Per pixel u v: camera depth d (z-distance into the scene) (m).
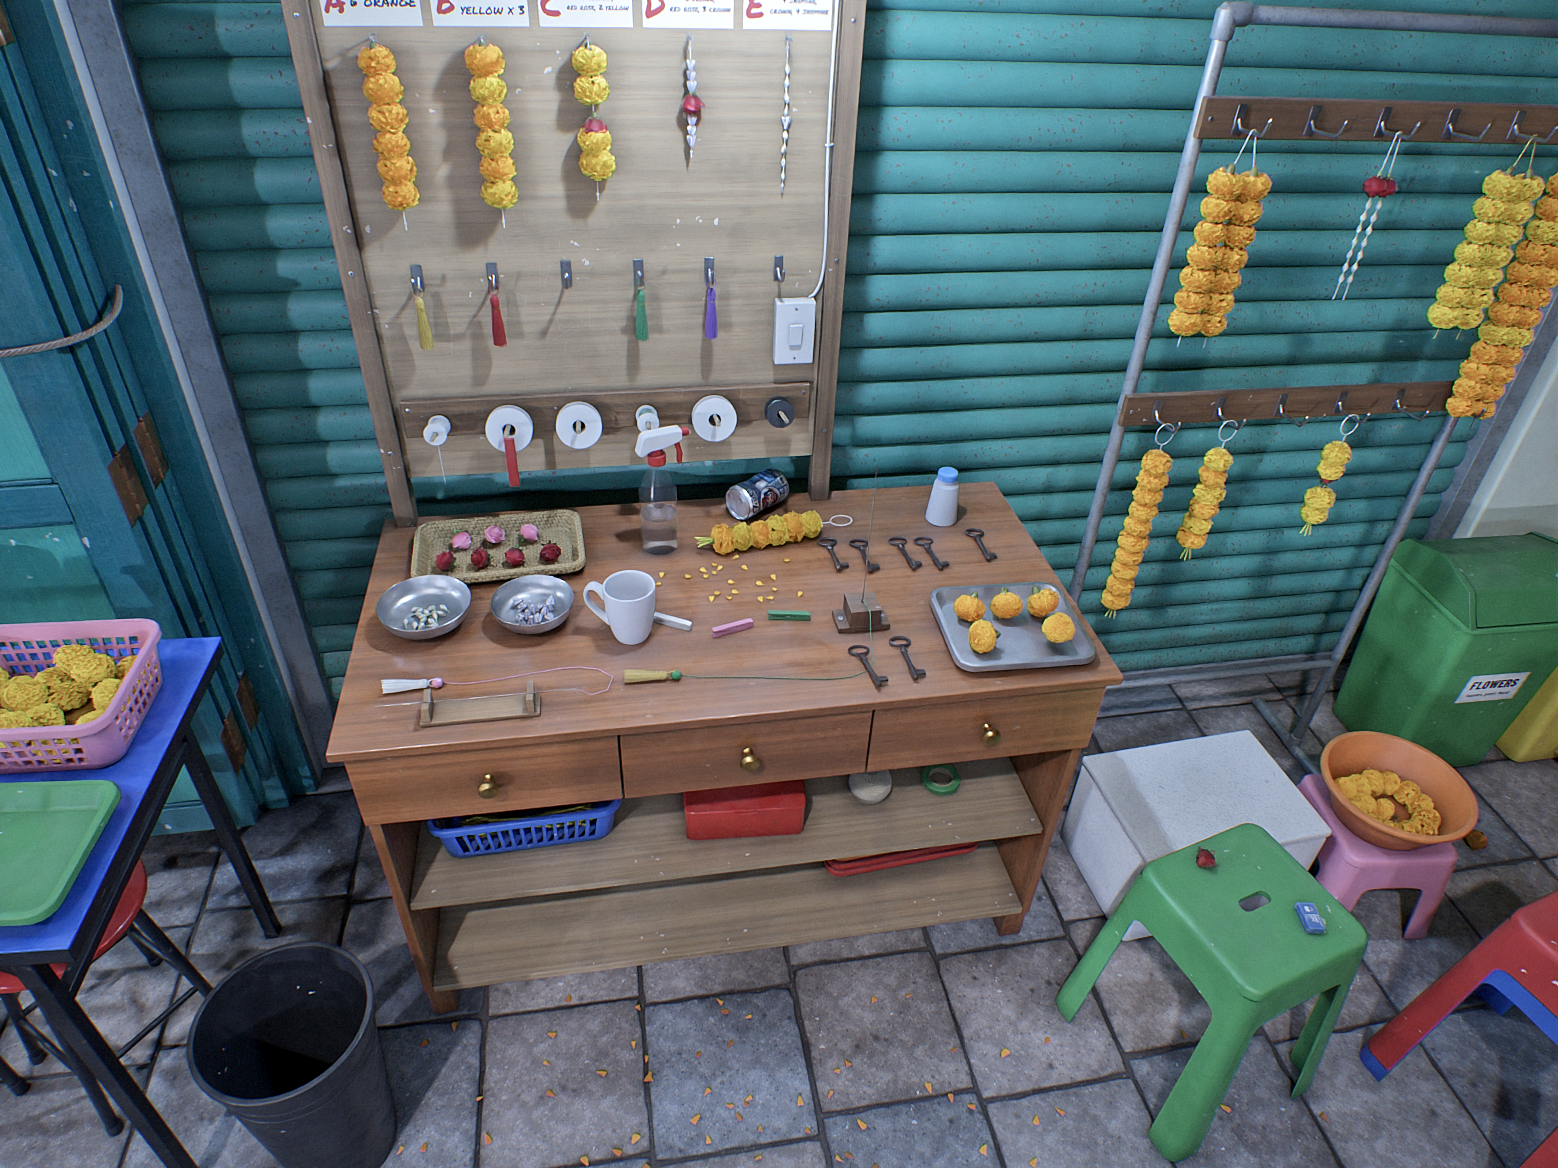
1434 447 2.011
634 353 1.758
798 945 2.044
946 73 1.715
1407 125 1.560
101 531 1.604
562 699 1.515
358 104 1.449
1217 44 1.452
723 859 1.802
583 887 1.752
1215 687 2.732
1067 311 2.037
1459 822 1.956
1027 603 1.719
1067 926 2.108
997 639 1.668
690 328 1.748
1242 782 2.100
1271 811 2.038
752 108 1.549
